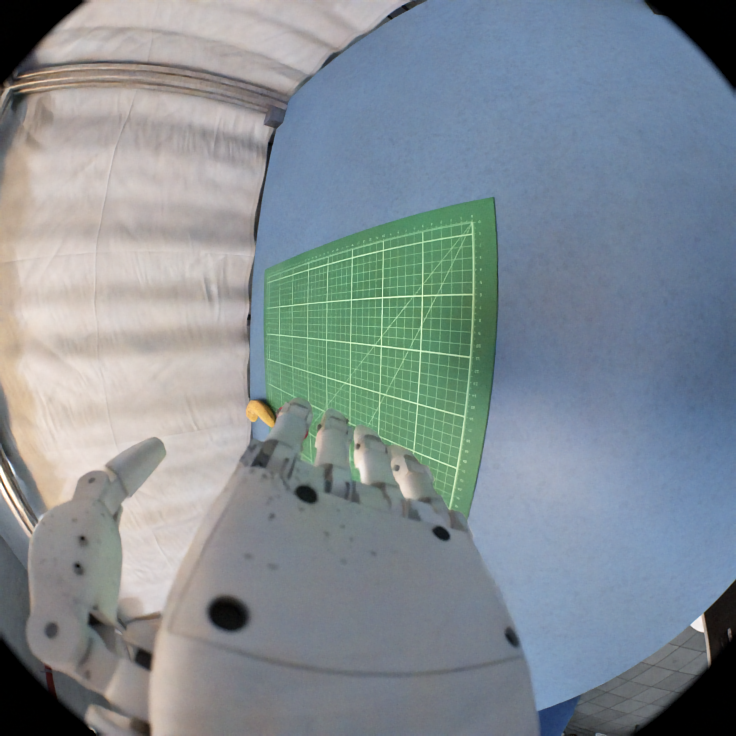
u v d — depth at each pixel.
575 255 0.137
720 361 0.066
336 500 0.062
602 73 0.069
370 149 0.261
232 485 0.054
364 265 0.284
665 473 0.094
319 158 0.339
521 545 0.174
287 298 0.426
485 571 0.052
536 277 0.160
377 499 0.072
